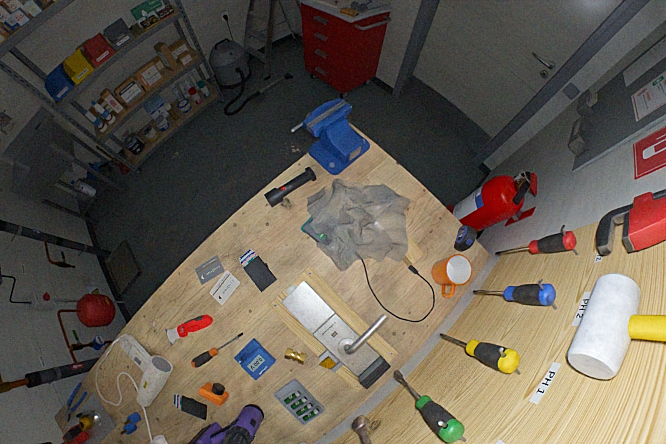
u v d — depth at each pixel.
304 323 0.526
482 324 0.400
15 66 0.455
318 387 0.528
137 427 0.429
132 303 1.338
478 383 0.279
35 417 0.304
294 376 0.533
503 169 1.331
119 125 1.172
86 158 1.309
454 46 1.225
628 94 0.310
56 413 0.384
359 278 0.610
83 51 0.705
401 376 0.391
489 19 0.890
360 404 0.519
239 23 1.561
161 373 0.449
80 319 0.786
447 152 1.796
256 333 0.558
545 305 0.253
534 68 0.913
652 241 0.120
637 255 0.154
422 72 1.614
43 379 0.384
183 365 0.514
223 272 0.594
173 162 1.658
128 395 0.459
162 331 0.535
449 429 0.199
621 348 0.095
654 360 0.079
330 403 0.517
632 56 0.359
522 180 0.540
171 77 1.266
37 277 0.668
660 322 0.074
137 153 1.541
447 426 0.206
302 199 0.660
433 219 0.664
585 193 0.368
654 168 0.179
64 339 0.649
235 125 1.770
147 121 1.648
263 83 1.916
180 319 0.550
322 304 0.540
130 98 1.149
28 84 0.472
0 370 0.284
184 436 0.447
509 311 0.356
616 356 0.095
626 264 0.166
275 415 0.498
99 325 0.882
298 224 0.640
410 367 0.523
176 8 0.923
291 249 0.621
